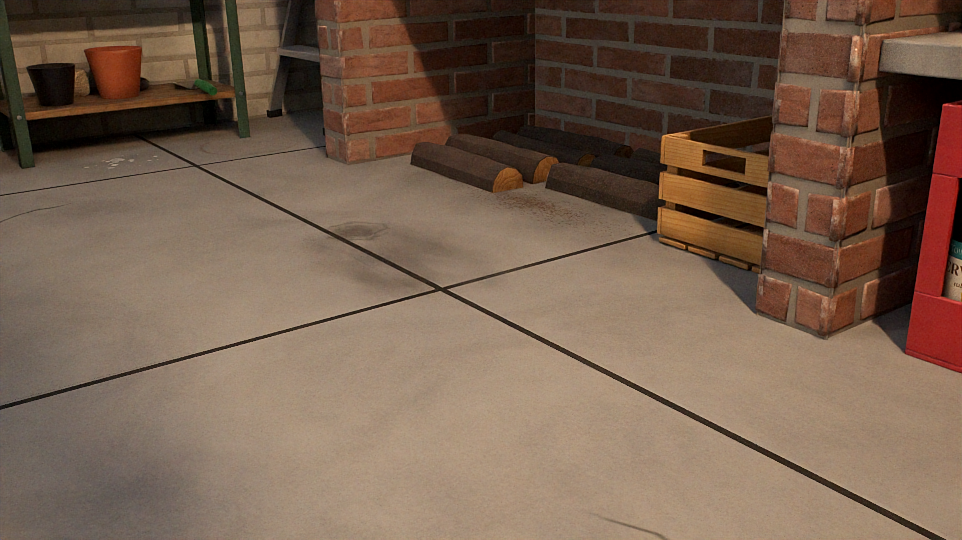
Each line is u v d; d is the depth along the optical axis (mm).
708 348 1224
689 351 1216
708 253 1564
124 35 2667
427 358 1210
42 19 2529
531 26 2522
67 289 1485
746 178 1463
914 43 1094
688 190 1569
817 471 936
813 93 1178
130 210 1934
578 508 882
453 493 910
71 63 2434
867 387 1109
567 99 2479
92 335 1304
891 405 1066
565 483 923
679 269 1522
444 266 1558
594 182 1926
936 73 1079
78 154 2482
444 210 1889
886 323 1293
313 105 3080
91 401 1111
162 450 999
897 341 1234
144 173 2260
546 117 2569
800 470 941
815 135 1189
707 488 910
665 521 860
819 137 1185
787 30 1187
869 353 1200
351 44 2216
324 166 2291
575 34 2400
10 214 1921
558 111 2520
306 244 1689
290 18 2911
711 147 1508
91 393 1132
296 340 1274
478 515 874
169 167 2312
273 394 1120
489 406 1081
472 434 1020
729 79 2025
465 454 980
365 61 2249
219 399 1110
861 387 1110
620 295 1415
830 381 1126
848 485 911
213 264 1590
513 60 2517
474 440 1007
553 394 1107
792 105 1204
